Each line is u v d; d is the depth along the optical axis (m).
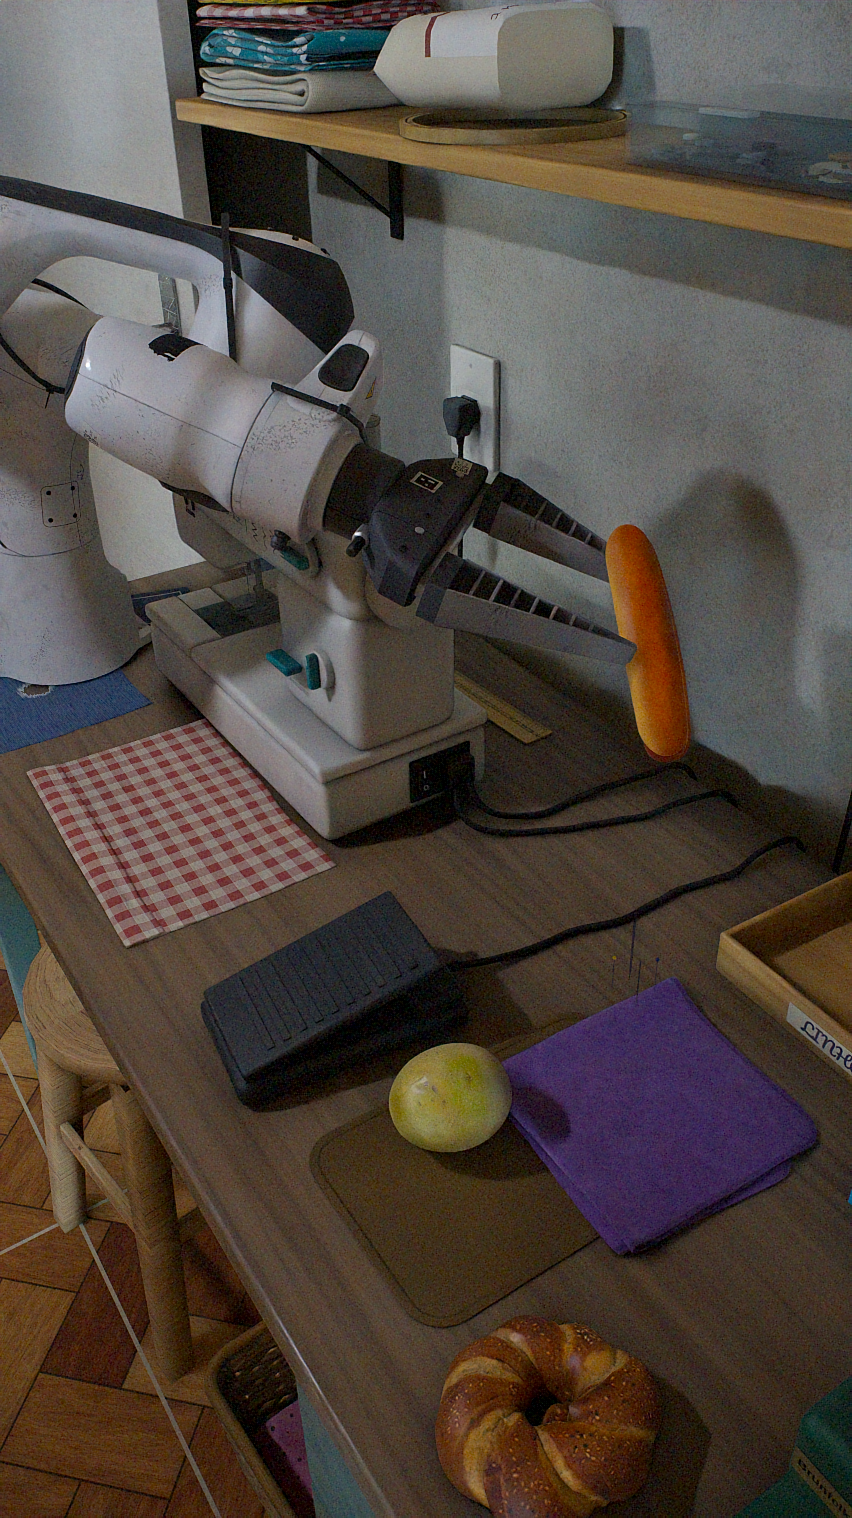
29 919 1.572
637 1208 0.721
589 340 1.118
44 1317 1.488
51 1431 1.371
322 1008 0.813
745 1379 0.642
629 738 1.169
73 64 1.440
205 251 0.782
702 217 0.714
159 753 1.167
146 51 1.286
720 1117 0.777
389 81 1.025
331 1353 0.660
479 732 1.066
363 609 0.934
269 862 1.021
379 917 0.862
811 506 0.958
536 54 0.911
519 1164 0.758
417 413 1.412
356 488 0.728
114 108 1.392
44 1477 1.330
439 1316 0.674
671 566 1.121
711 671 1.120
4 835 1.063
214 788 1.115
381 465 0.733
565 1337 0.636
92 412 0.735
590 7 0.918
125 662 1.315
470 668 1.293
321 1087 0.816
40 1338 1.465
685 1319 0.671
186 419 0.721
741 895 0.971
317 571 0.945
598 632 0.713
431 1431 0.623
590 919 0.951
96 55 1.384
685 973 0.898
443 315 1.304
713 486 1.043
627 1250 0.702
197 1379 1.418
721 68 0.899
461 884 0.991
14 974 1.598
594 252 1.075
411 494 0.739
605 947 0.924
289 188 1.498
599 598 1.229
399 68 1.006
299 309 0.784
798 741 1.053
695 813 1.065
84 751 1.175
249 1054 0.798
